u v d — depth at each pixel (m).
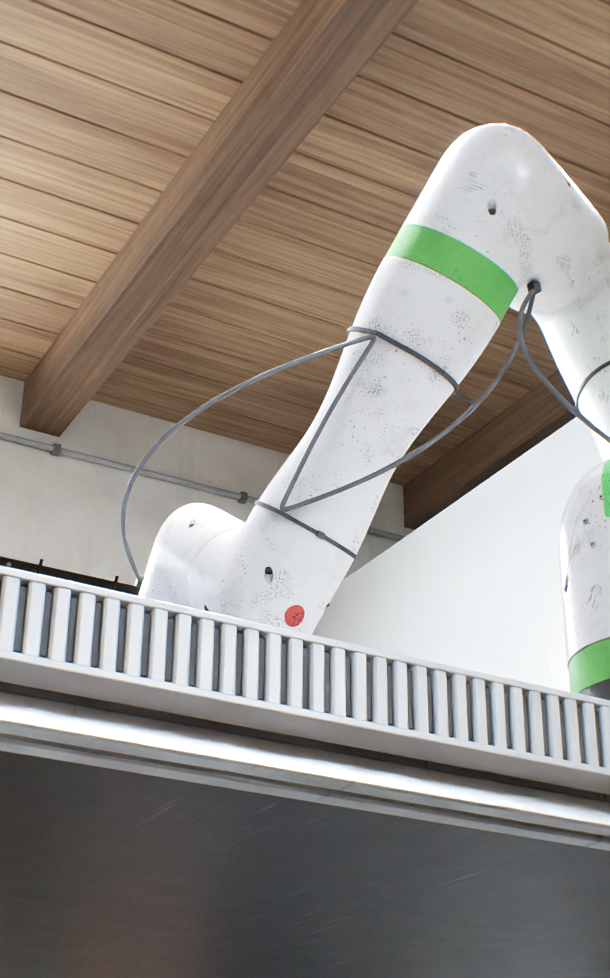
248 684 0.715
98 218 3.583
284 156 3.147
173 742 0.728
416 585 3.886
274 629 0.734
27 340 4.066
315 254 3.703
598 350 1.405
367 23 2.804
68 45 3.070
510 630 3.458
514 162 1.317
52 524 4.119
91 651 0.681
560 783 0.821
